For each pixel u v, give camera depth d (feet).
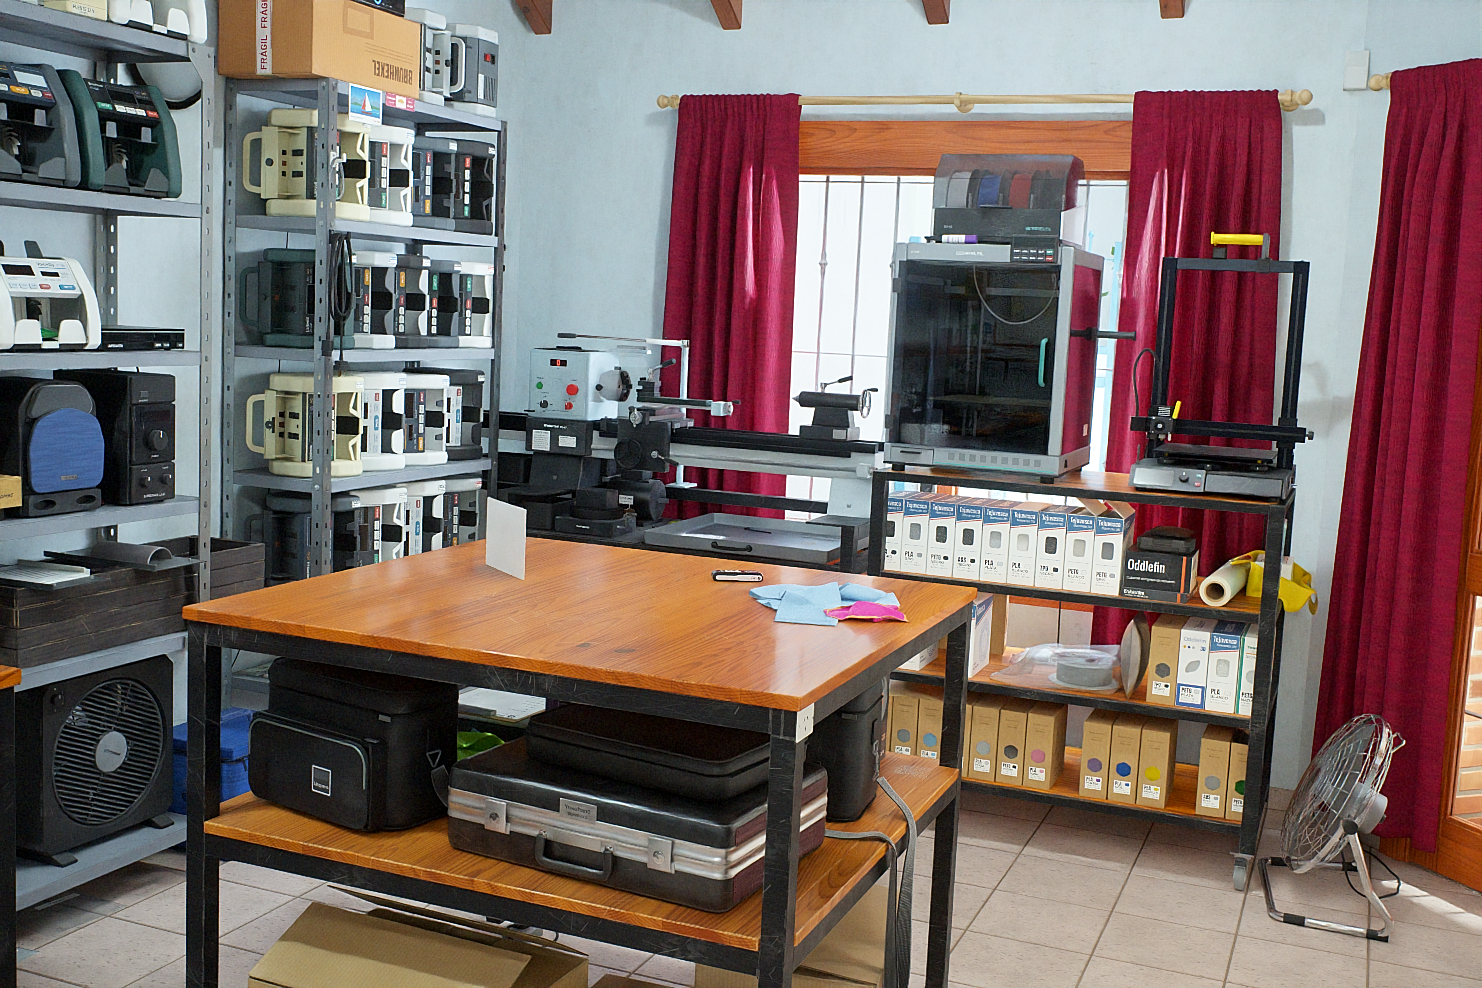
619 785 8.105
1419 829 13.654
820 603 9.444
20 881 11.122
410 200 14.554
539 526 15.944
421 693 8.644
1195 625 13.723
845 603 9.427
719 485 17.443
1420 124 13.656
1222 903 13.057
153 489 11.765
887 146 16.572
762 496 16.678
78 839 11.652
